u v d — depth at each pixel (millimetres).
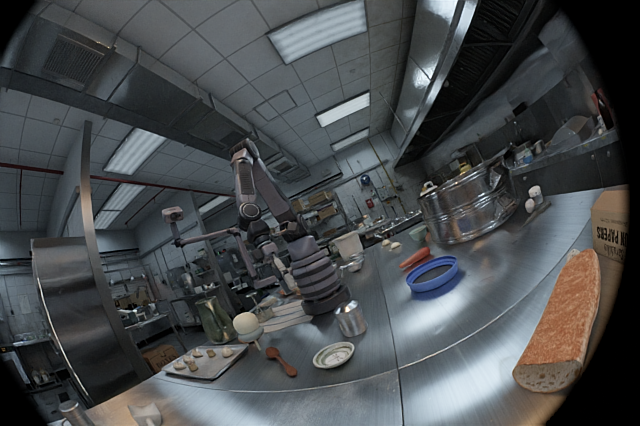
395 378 250
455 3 916
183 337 3718
